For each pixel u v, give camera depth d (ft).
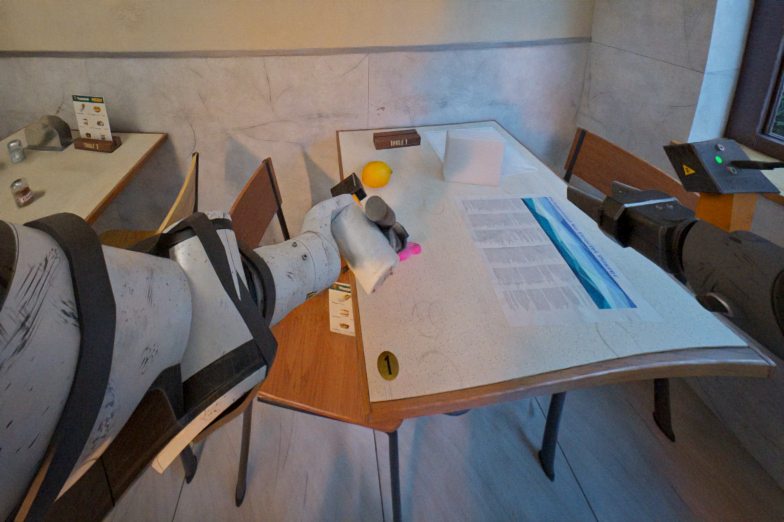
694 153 0.650
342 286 1.715
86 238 0.372
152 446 0.337
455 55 3.258
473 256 1.641
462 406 0.952
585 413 1.892
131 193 3.303
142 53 3.029
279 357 1.636
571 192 1.046
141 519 1.568
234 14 3.051
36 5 2.906
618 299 1.238
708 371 1.016
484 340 1.158
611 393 1.981
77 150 2.693
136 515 1.578
